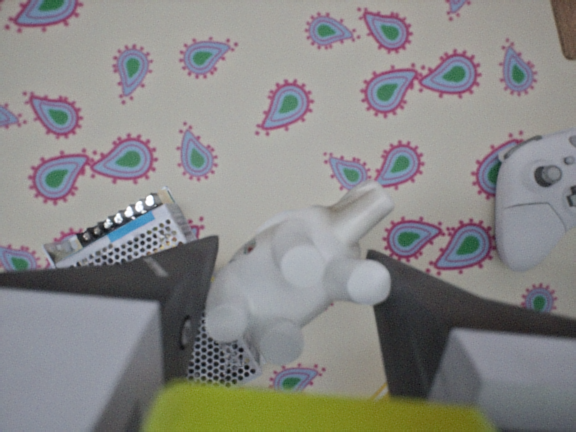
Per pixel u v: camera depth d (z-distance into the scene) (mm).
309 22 313
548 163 283
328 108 315
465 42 319
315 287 115
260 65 312
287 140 314
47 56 304
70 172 307
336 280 107
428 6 317
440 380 67
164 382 72
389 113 318
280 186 315
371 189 126
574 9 319
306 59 313
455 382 62
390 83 317
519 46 321
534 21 321
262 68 312
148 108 308
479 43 320
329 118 315
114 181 308
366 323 321
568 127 325
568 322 74
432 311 73
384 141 318
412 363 80
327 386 320
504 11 320
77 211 308
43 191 306
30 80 304
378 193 122
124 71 307
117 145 308
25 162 305
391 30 316
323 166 316
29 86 304
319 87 314
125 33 306
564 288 328
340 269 106
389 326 97
